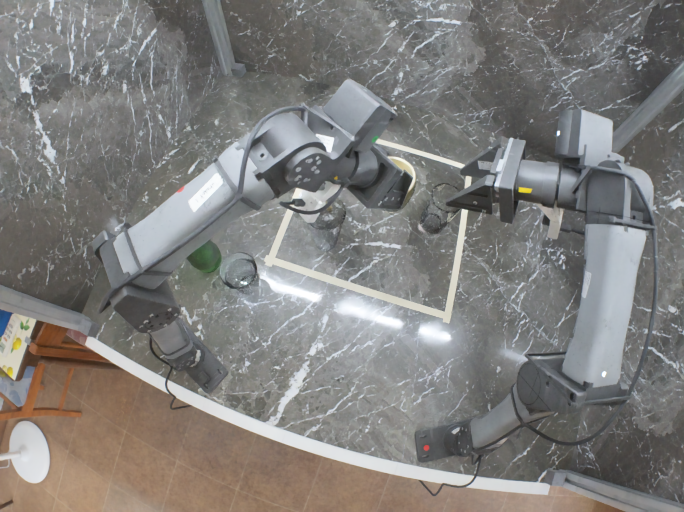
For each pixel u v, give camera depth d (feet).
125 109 2.127
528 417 1.161
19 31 1.015
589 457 1.747
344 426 2.061
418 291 2.442
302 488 4.078
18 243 1.491
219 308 2.340
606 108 2.202
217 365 2.150
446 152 2.959
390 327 2.335
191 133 2.968
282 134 0.959
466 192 1.333
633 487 1.237
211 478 4.044
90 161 1.962
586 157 0.929
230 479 4.064
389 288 2.445
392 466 1.964
